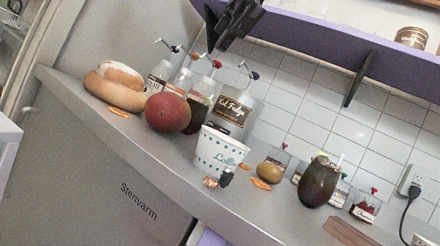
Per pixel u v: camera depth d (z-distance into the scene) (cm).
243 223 24.1
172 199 28.1
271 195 41.9
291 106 85.9
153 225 31.2
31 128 51.2
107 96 48.2
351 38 58.5
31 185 46.9
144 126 47.0
